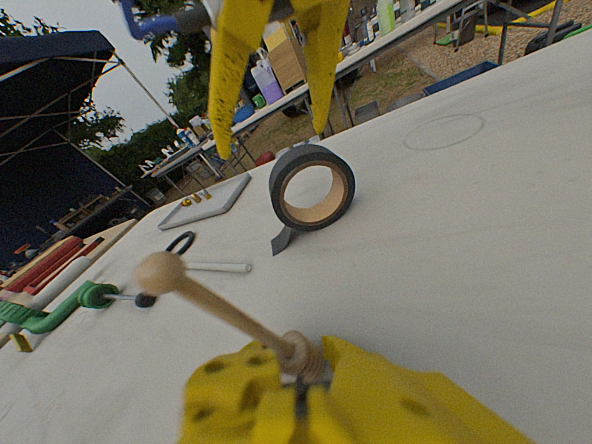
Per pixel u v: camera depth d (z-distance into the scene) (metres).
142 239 0.496
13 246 3.313
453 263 0.113
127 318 0.251
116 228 0.843
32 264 0.950
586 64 0.173
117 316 0.268
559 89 0.168
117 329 0.244
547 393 0.069
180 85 28.445
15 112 3.095
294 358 0.094
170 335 0.188
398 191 0.175
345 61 1.133
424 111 0.255
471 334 0.089
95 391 0.184
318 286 0.146
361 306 0.121
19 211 3.424
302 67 1.249
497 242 0.110
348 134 0.325
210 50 13.138
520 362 0.077
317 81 0.123
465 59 2.102
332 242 0.171
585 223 0.097
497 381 0.076
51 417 0.188
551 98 0.165
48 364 0.268
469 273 0.106
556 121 0.147
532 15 2.004
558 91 0.167
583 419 0.063
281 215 0.170
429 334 0.096
